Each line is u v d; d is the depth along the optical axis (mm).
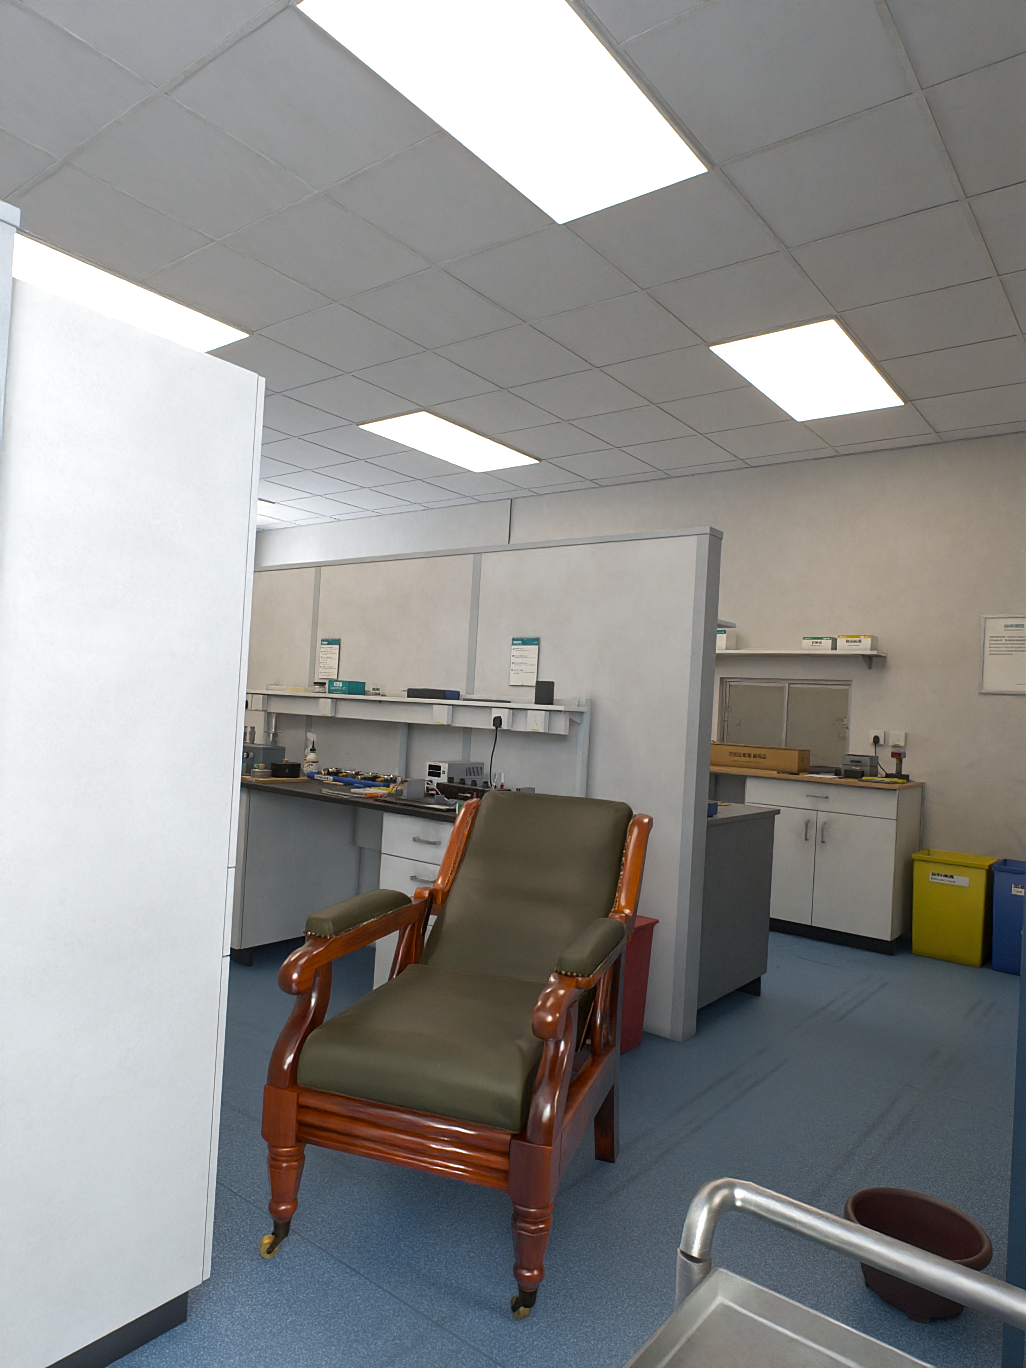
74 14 2300
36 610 1465
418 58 2367
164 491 1637
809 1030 3595
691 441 5549
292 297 3861
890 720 5404
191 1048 1724
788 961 4623
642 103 2491
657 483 6484
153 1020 1658
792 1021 3692
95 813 1556
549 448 5868
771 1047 3382
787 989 4133
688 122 2582
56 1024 1515
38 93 2617
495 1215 2158
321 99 2573
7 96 2638
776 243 3198
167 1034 1682
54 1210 1523
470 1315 1799
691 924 3407
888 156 2683
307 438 5954
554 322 3961
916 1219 2059
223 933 1776
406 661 4389
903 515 5413
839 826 5013
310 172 2934
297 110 2627
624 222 3125
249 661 5189
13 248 1398
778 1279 1972
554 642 3837
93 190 3114
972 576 5161
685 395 4765
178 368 1651
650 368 4422
